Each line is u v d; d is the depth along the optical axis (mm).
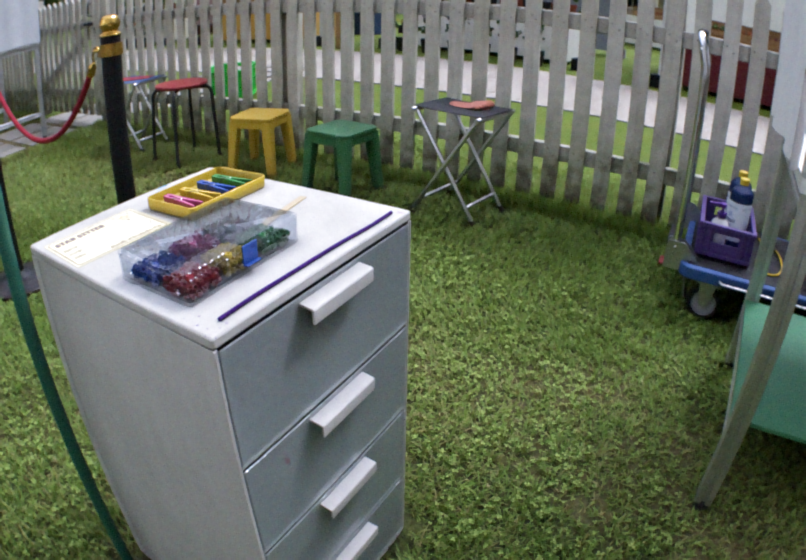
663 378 1480
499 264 2083
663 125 2177
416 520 1094
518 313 1772
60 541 917
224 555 708
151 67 3536
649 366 1552
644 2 2007
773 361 886
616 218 2387
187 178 874
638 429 1324
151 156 3215
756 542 975
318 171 2947
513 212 2477
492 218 2440
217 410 537
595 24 2148
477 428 1315
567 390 1465
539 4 2227
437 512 1111
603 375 1488
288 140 2993
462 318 1767
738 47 1885
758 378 921
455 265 2068
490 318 1754
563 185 2844
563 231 2357
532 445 1287
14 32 3320
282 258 633
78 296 619
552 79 2339
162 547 855
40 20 4200
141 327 557
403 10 2557
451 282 1955
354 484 775
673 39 2011
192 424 581
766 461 1183
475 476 1182
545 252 2168
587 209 2482
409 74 2661
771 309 868
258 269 609
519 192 2648
